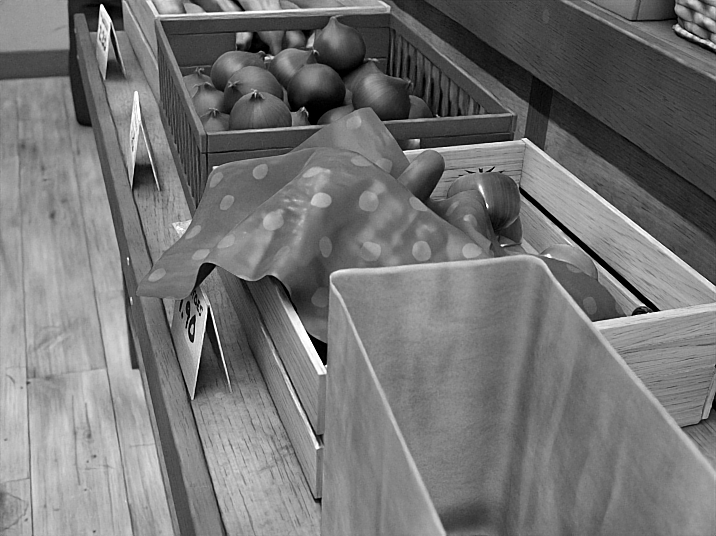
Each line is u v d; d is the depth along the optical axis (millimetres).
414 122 833
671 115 673
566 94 806
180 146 954
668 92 673
